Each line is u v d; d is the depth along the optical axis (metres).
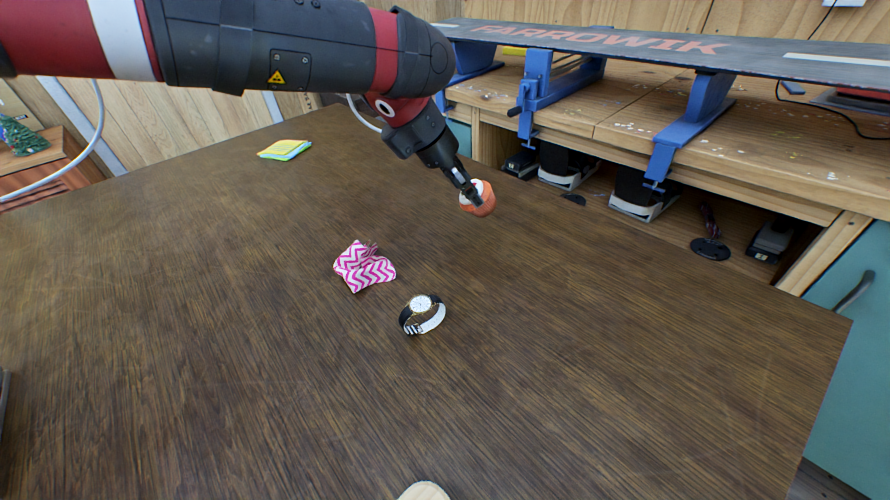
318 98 2.347
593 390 0.500
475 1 1.574
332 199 0.965
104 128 1.724
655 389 0.493
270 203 0.980
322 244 0.816
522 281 0.670
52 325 0.699
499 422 0.479
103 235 0.936
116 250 0.877
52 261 0.867
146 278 0.783
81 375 0.602
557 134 0.985
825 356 0.505
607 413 0.474
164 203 1.038
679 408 0.471
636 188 1.051
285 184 1.057
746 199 0.721
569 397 0.495
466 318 0.616
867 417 0.745
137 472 0.474
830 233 0.646
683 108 0.866
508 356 0.553
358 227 0.854
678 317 0.578
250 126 2.153
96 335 0.668
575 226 0.779
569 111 0.919
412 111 0.530
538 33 1.011
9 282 0.819
